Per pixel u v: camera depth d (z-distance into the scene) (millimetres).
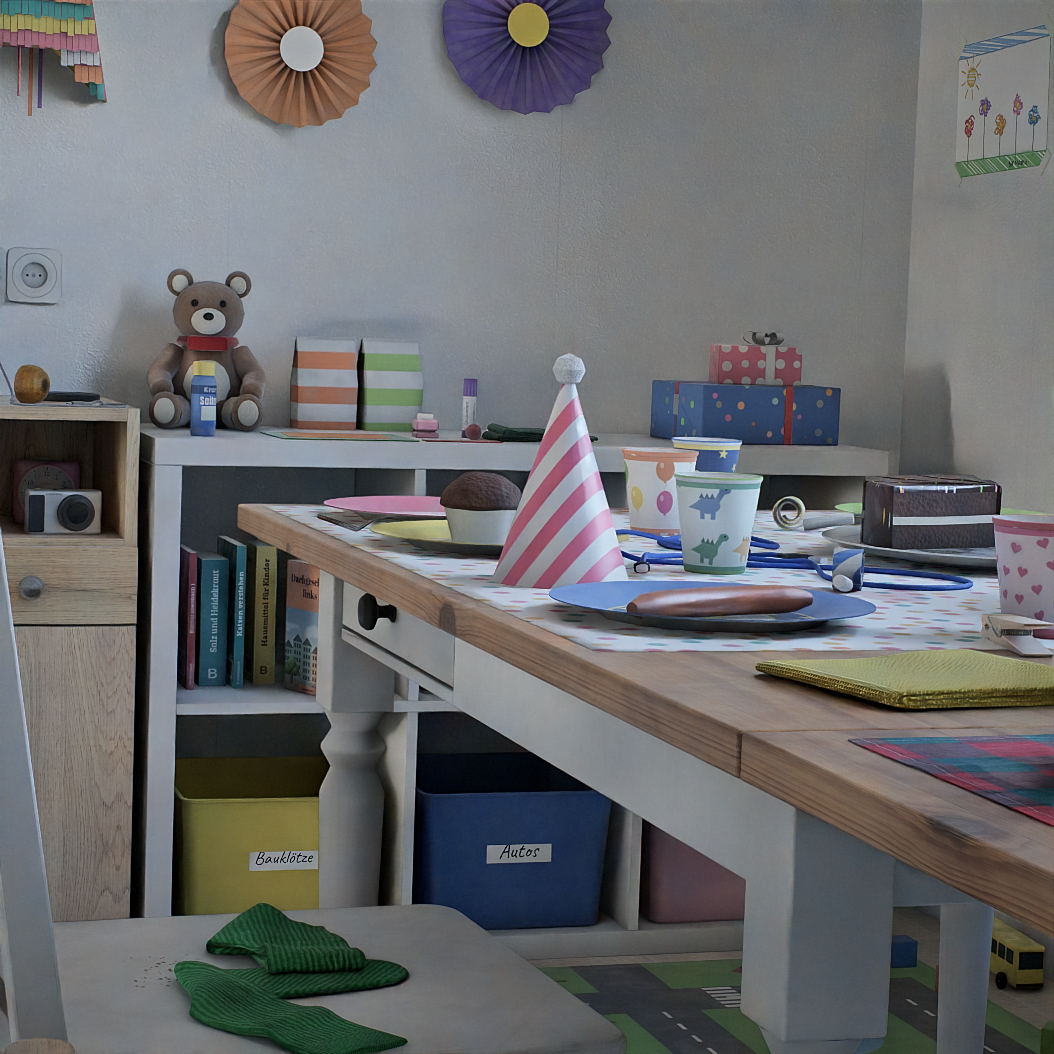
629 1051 3328
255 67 3897
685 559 2120
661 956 3838
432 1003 1875
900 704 1414
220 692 3710
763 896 1479
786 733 1331
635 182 4128
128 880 3599
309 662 3715
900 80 4248
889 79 4242
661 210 4146
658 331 4164
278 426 3959
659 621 1734
